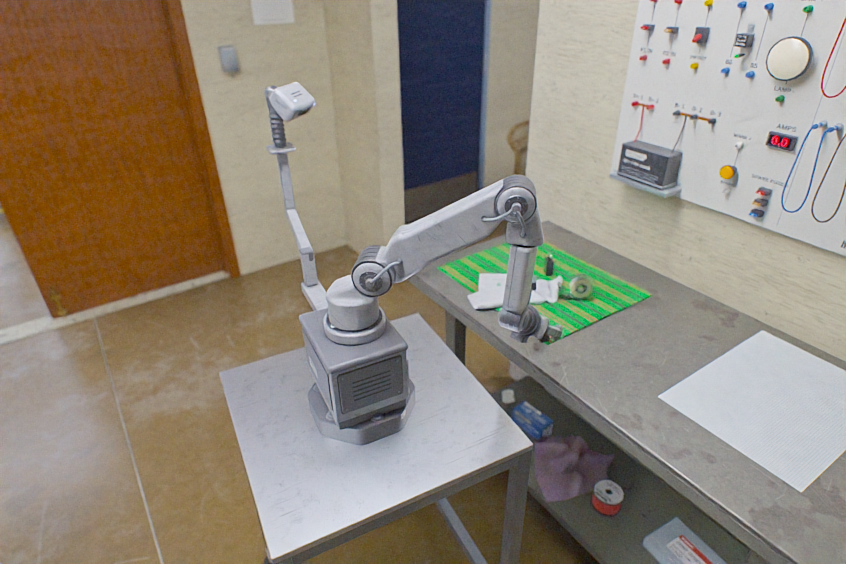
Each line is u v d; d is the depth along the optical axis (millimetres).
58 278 2846
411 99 3479
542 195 1978
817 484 986
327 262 3442
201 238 3186
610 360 1290
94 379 2520
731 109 1322
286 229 3367
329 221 3517
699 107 1385
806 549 880
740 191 1364
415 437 1142
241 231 3206
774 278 1377
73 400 2403
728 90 1314
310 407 1190
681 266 1589
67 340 2779
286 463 1088
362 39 2697
